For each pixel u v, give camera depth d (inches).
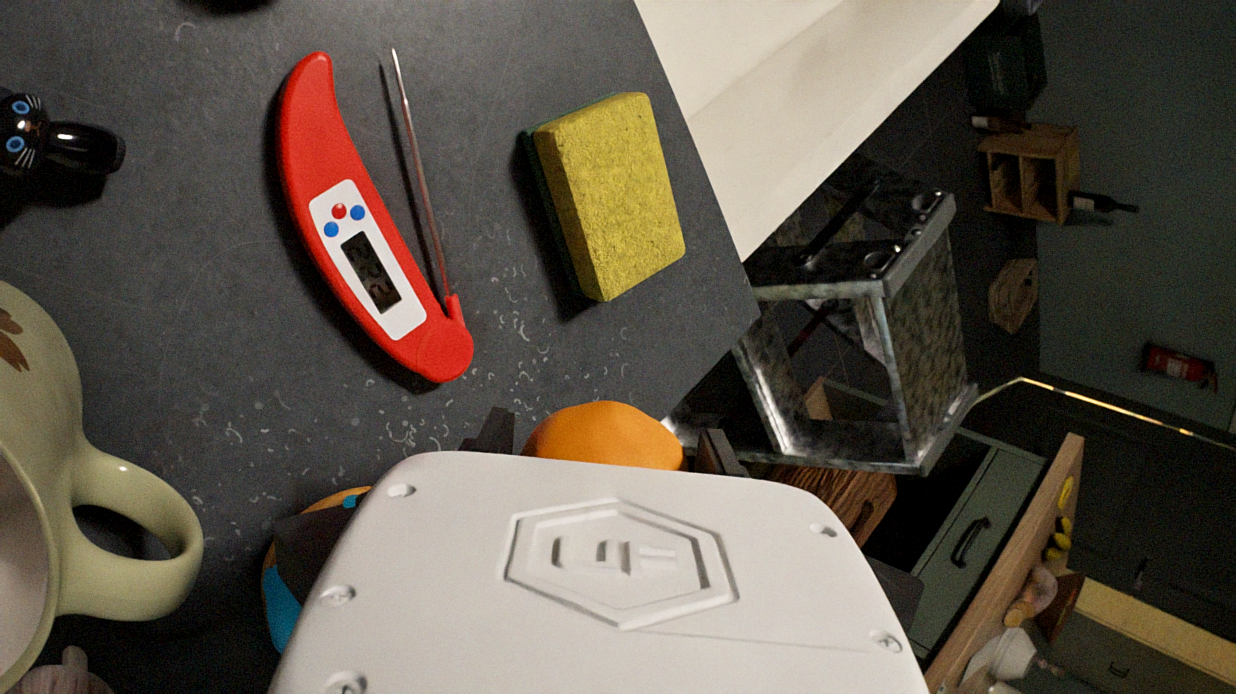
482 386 13.18
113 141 7.37
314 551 5.34
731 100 25.37
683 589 4.03
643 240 13.15
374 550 4.08
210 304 9.61
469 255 12.24
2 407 4.95
